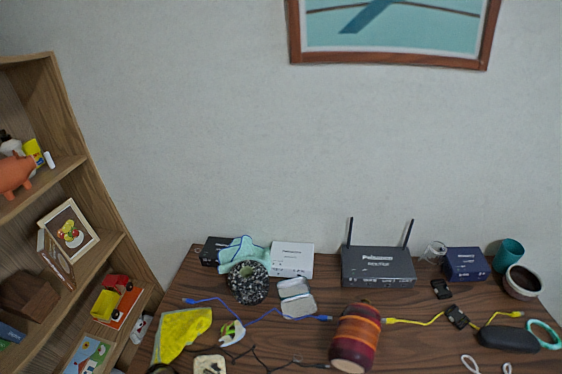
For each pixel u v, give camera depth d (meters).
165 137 0.685
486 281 0.661
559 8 0.362
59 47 0.560
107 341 0.861
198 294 0.734
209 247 0.828
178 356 0.570
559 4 0.360
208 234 0.886
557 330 0.499
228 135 0.653
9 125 0.634
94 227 0.970
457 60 0.446
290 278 0.767
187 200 0.808
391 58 0.474
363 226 0.756
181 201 0.816
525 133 0.506
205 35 0.517
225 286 0.756
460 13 0.398
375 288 0.708
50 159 0.671
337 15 0.452
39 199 0.763
